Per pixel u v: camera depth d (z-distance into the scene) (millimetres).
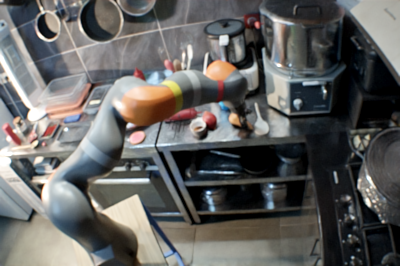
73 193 810
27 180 1890
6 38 1434
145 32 1580
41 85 1929
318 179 1057
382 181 806
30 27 1557
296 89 1211
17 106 2119
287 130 1283
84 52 1701
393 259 720
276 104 1357
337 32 1041
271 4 1149
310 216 1333
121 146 860
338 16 997
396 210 738
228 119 1412
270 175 1531
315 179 1060
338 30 1039
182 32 1427
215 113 1462
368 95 1052
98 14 1428
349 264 779
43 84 1920
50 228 2186
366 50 954
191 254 1841
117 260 946
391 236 767
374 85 1007
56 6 1453
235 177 1572
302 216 1641
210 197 1800
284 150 1585
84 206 814
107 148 818
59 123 1703
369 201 852
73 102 1728
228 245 1837
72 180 851
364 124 1204
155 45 1640
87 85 1843
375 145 911
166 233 1992
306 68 1140
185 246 1892
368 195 852
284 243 1757
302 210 1642
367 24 539
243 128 1265
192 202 1781
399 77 423
